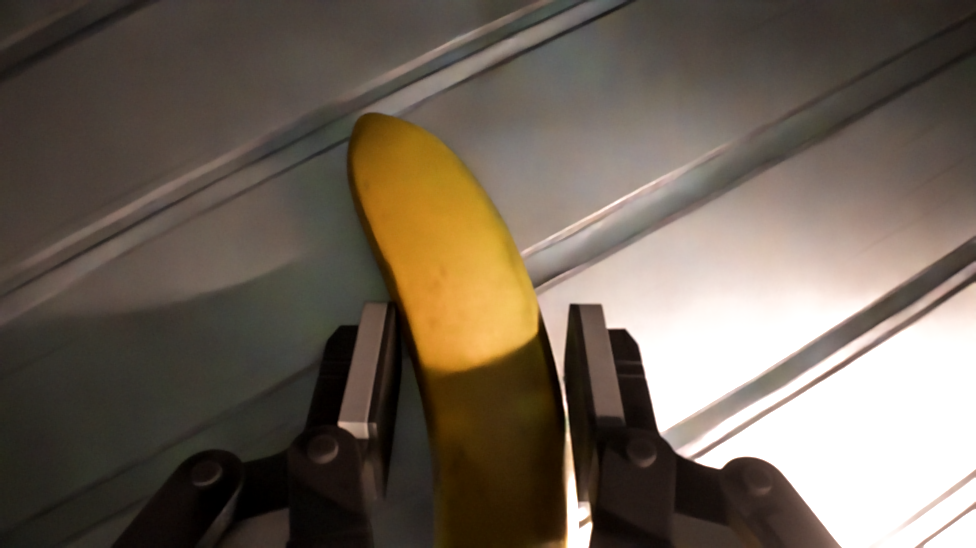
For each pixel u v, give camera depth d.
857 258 0.188
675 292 0.182
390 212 0.152
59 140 0.172
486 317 0.148
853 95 0.205
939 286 0.199
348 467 0.118
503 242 0.152
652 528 0.109
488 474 0.145
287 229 0.175
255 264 0.174
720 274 0.184
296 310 0.174
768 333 0.184
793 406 0.183
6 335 0.167
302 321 0.174
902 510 0.183
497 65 0.184
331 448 0.119
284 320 0.173
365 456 0.126
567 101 0.184
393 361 0.152
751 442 0.181
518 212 0.180
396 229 0.151
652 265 0.182
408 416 0.174
